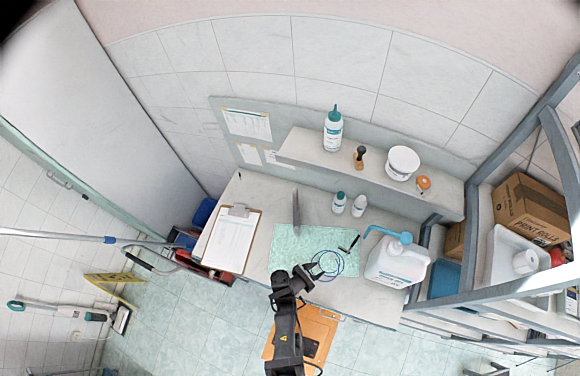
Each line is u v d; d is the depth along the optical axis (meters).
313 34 0.408
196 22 0.409
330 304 0.905
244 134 0.853
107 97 0.622
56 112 0.435
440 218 0.872
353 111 0.609
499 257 0.527
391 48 0.383
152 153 1.026
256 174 1.113
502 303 0.490
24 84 0.262
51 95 0.383
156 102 0.790
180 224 1.500
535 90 0.286
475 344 1.450
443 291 0.863
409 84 0.454
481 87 0.365
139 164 0.968
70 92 0.451
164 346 1.625
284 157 0.668
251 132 0.829
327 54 0.454
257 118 0.742
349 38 0.394
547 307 0.431
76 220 1.143
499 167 0.542
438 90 0.432
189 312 1.723
